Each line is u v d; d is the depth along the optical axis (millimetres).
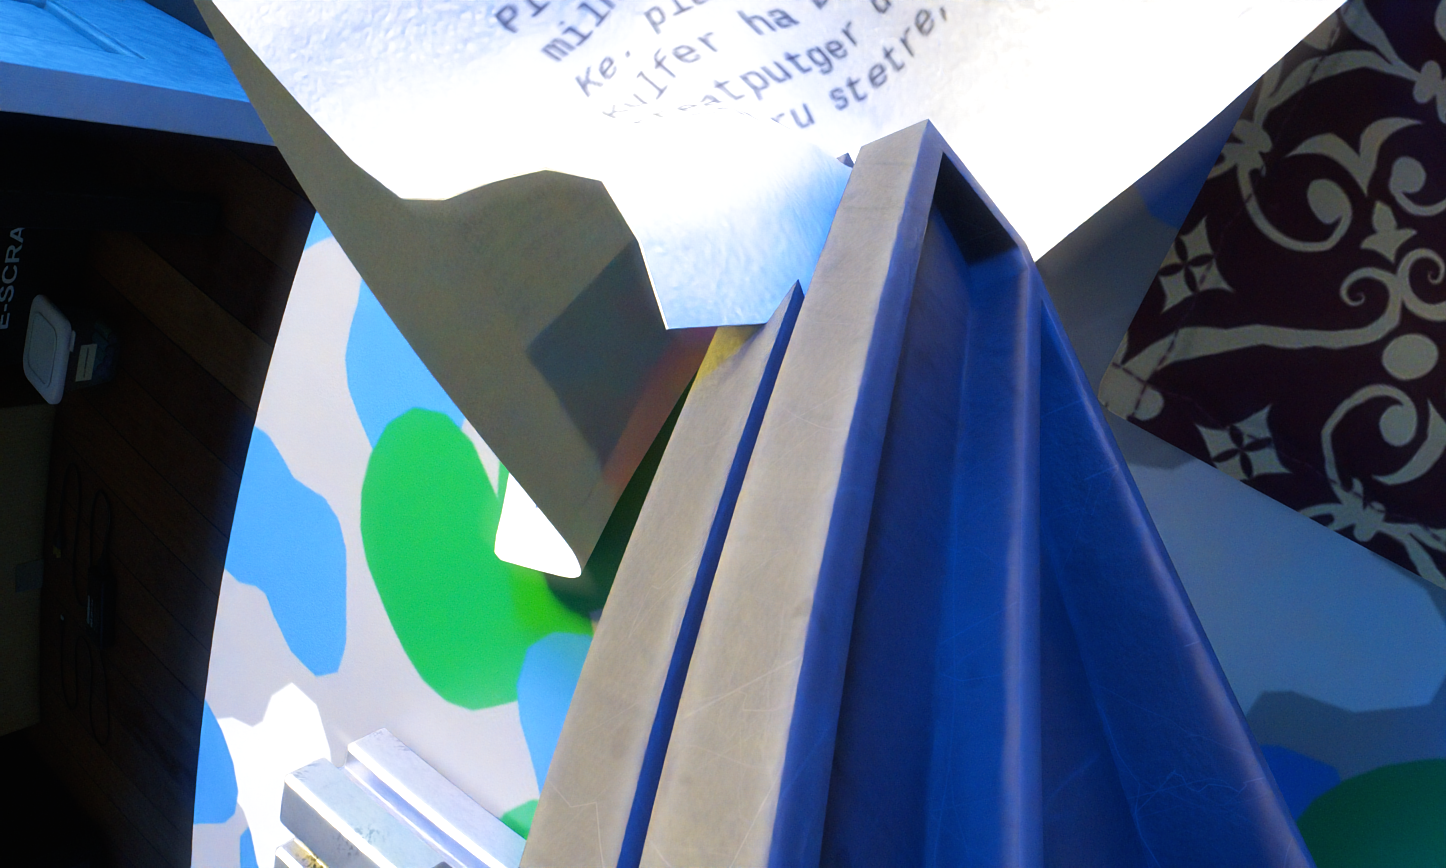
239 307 1020
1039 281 70
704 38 65
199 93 738
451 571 233
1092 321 217
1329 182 211
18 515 1021
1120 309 216
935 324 60
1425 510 214
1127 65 72
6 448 976
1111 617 64
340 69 53
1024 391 59
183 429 1041
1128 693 63
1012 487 52
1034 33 73
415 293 111
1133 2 72
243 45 78
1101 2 72
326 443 234
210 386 1032
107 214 833
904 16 71
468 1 57
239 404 1028
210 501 1042
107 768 1103
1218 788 62
